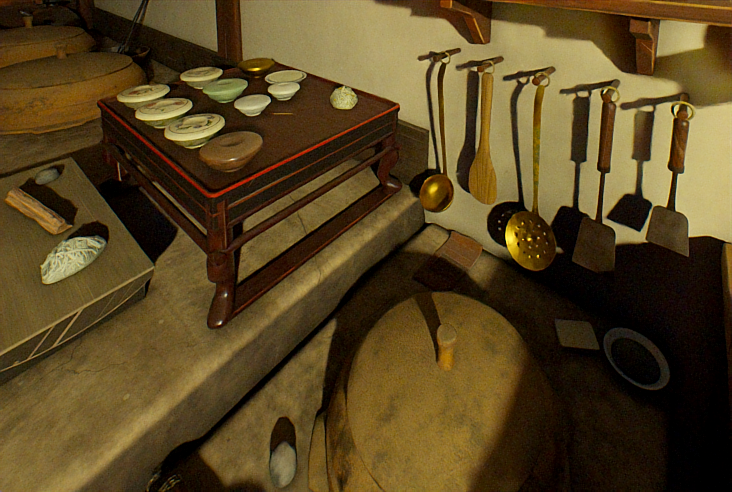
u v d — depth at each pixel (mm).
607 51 709
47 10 2355
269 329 646
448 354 538
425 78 973
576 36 740
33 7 2518
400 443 468
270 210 911
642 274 709
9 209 763
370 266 843
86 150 1150
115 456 476
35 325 535
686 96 629
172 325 630
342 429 504
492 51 852
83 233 706
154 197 743
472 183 839
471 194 847
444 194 910
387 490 436
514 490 438
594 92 730
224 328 627
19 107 1246
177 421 530
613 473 523
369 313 743
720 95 615
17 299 573
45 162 1082
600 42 715
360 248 819
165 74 1835
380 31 1052
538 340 700
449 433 474
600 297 759
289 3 1295
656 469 530
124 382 546
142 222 860
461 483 437
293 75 1102
